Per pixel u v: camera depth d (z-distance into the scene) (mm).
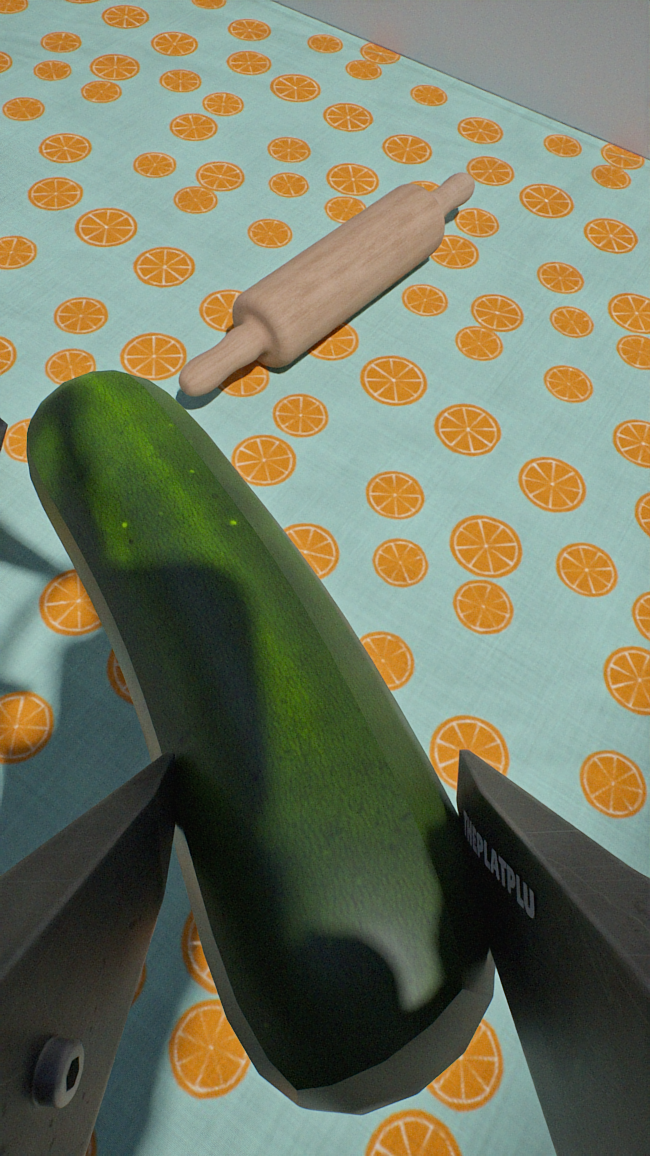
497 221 473
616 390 408
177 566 134
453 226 467
